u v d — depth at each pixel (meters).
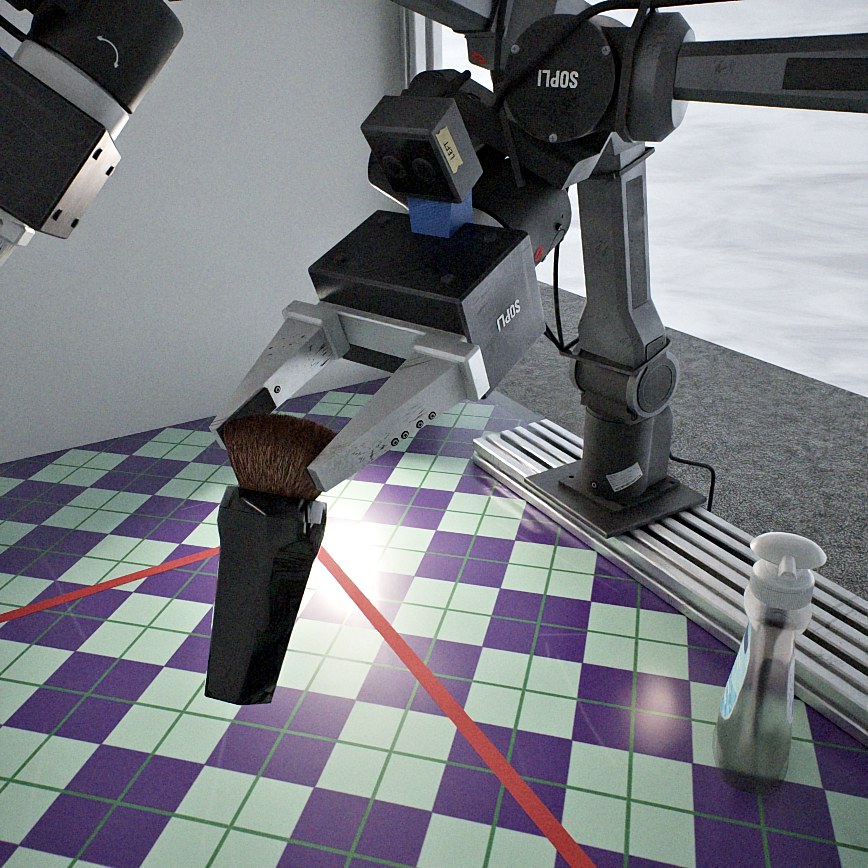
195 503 0.876
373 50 1.013
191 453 0.984
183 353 1.030
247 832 0.511
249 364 1.080
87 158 0.389
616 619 0.689
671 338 3.502
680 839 0.502
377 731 0.582
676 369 0.746
